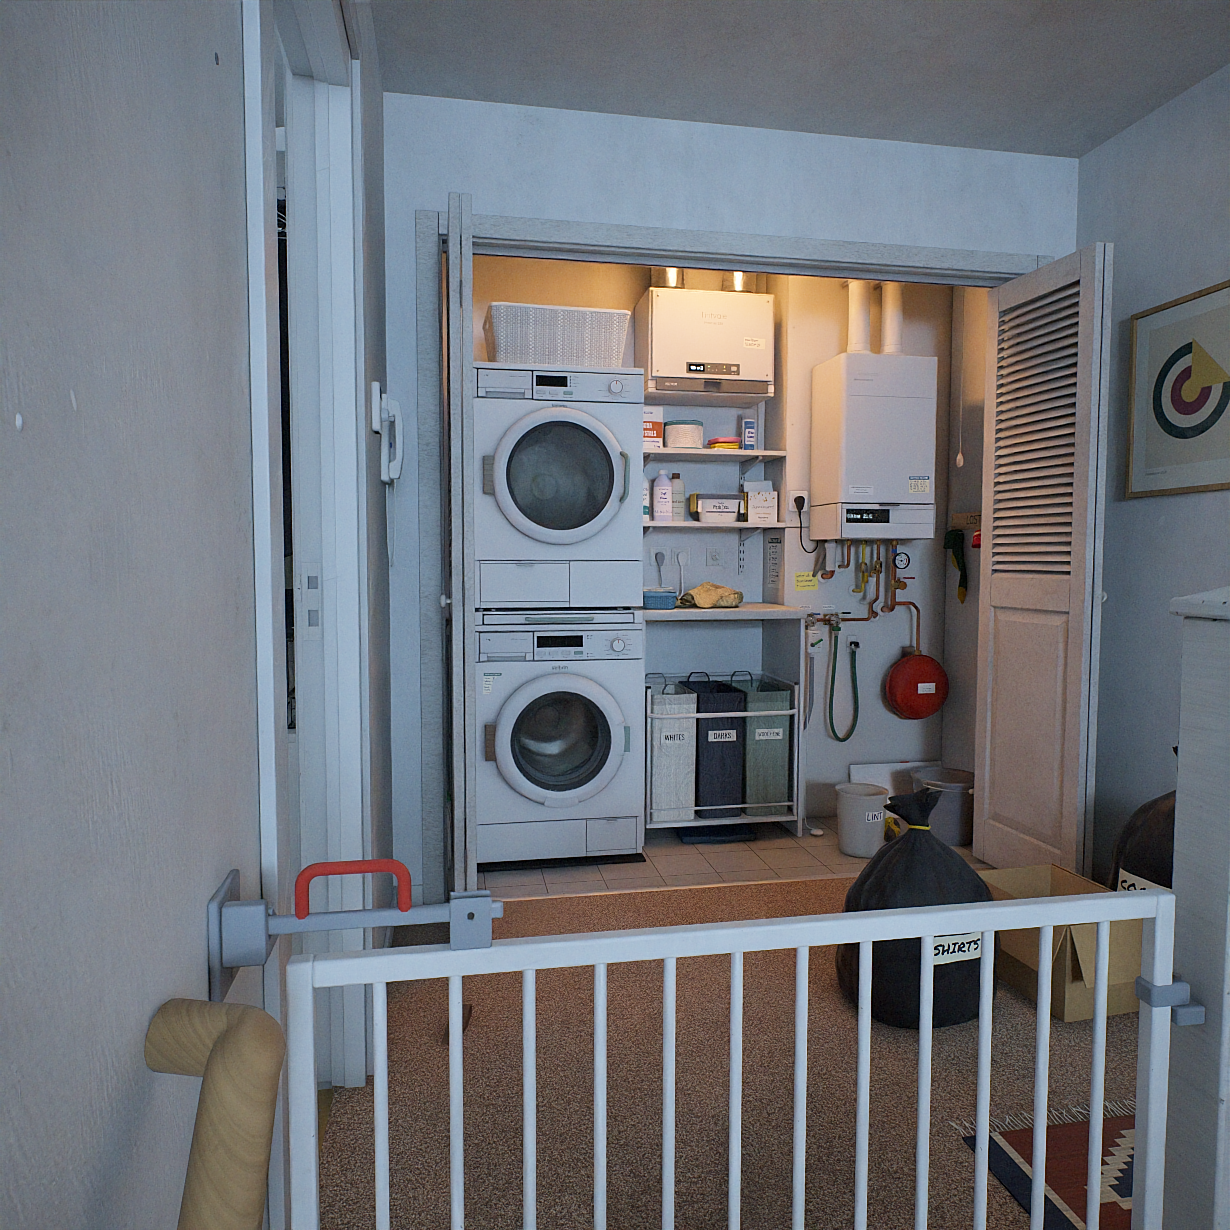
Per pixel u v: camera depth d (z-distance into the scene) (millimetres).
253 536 824
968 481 3554
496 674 3017
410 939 2498
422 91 2589
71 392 428
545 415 2956
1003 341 3009
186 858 608
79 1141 430
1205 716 842
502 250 2717
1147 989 840
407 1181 1530
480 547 2983
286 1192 873
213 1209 441
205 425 665
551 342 3062
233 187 759
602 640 3074
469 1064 1883
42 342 398
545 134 2685
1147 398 2715
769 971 2309
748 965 2343
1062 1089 1799
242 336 787
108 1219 465
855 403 3296
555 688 3006
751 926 760
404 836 2730
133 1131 503
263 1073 491
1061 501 2729
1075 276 2660
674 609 3294
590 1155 1598
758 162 2812
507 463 2948
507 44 2351
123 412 497
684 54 2396
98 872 456
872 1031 2018
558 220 2692
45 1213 394
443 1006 2126
